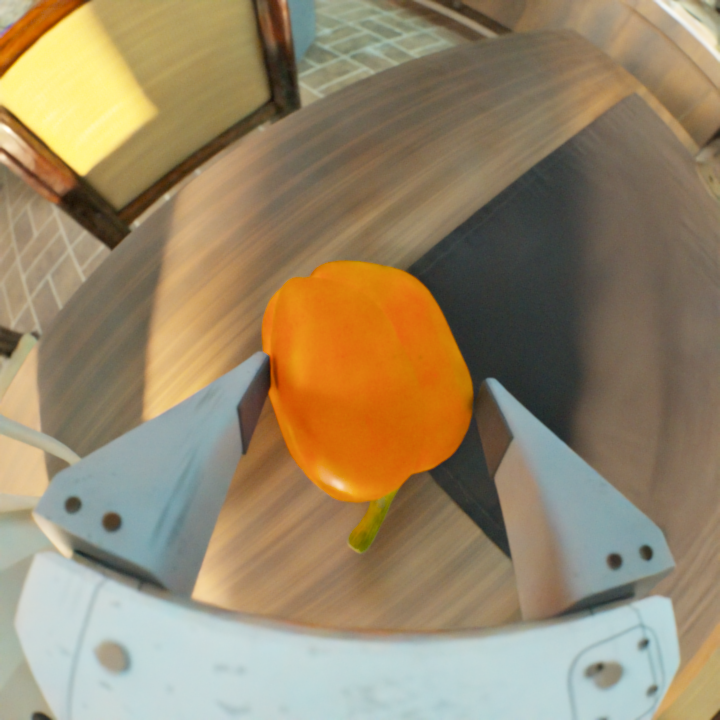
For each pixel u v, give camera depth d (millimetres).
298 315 109
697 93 590
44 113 190
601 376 183
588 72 240
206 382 173
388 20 1216
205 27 251
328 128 199
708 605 155
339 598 159
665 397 184
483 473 172
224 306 179
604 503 66
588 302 189
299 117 200
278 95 415
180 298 178
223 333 177
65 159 262
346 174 194
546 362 182
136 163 345
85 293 176
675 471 176
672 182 219
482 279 187
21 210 974
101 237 380
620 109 231
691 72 526
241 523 163
